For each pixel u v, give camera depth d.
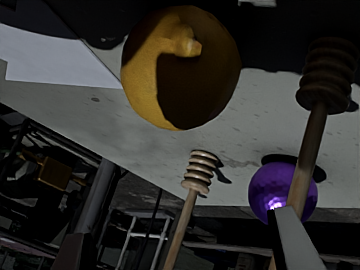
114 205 5.089
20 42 0.304
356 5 0.194
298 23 0.214
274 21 0.217
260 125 0.313
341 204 0.397
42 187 1.966
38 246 1.844
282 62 0.244
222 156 0.379
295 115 0.288
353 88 0.246
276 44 0.232
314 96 0.208
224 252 4.084
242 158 0.371
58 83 0.343
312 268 0.133
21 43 0.305
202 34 0.192
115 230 5.278
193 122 0.215
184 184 0.376
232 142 0.350
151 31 0.199
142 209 4.858
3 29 0.296
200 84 0.199
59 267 0.148
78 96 0.357
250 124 0.316
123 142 0.417
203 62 0.195
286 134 0.313
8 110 3.304
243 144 0.347
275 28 0.221
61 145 1.949
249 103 0.291
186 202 0.374
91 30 0.270
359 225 3.382
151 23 0.200
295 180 0.200
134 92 0.211
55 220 2.095
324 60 0.209
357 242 3.750
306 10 0.205
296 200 0.196
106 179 1.925
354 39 0.212
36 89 0.368
